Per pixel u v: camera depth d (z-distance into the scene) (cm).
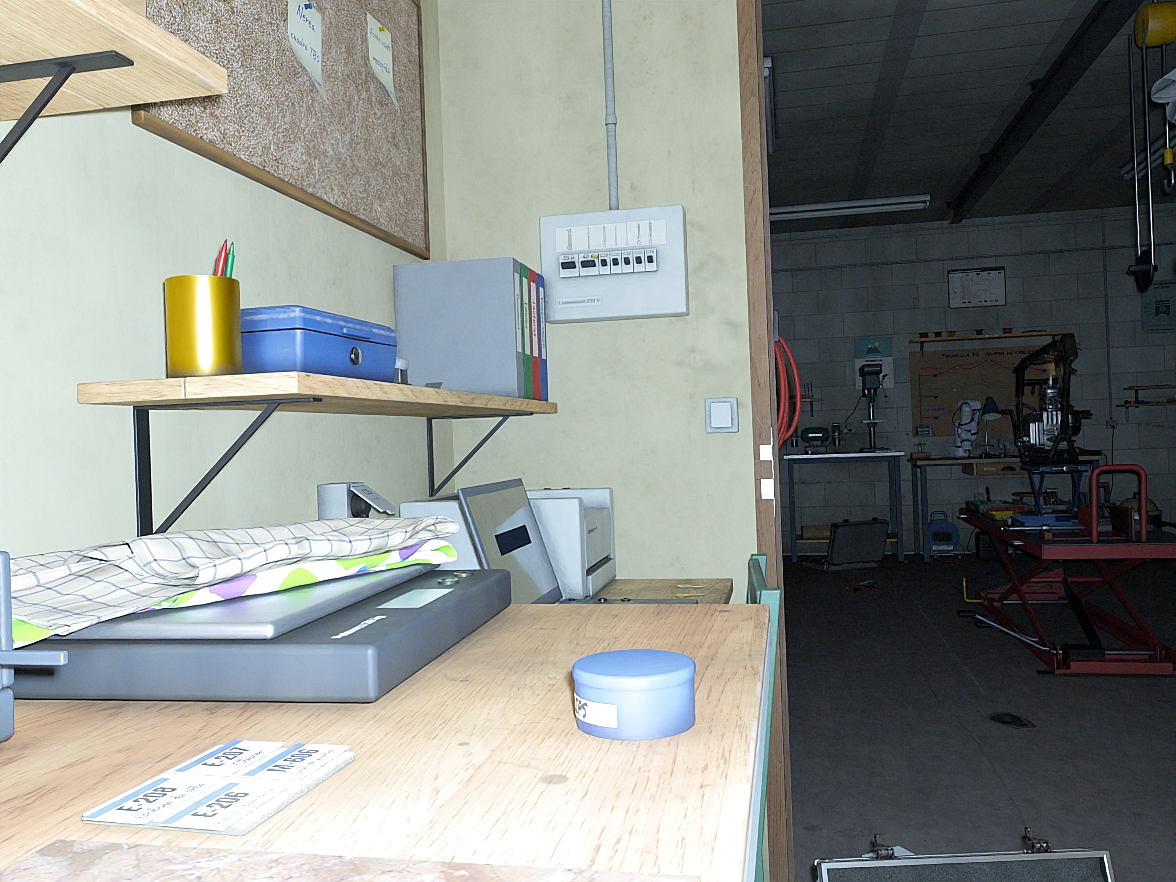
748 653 62.6
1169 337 749.4
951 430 780.2
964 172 635.7
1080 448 711.1
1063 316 765.1
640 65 203.8
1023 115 508.8
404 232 185.5
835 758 305.8
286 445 141.9
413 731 48.3
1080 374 762.6
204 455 121.9
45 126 97.5
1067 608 535.9
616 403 205.0
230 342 100.8
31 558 68.5
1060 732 323.2
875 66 443.3
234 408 124.1
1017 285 772.1
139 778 42.8
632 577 204.3
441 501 171.9
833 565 702.8
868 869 149.8
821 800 271.6
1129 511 389.1
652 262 195.2
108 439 104.8
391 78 182.0
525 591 147.5
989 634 477.2
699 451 201.3
